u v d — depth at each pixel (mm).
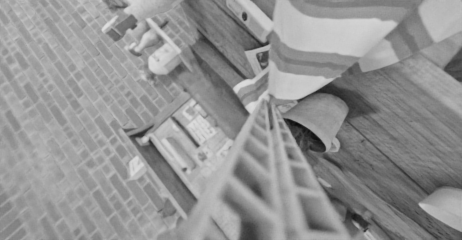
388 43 94
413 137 124
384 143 155
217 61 367
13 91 759
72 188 653
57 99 740
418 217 205
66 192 649
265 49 185
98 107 726
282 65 77
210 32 316
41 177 664
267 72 132
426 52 109
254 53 220
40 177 665
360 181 267
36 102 742
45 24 839
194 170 617
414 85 97
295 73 80
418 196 173
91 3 861
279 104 90
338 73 82
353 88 136
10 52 807
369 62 107
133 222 617
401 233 292
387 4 63
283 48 71
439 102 93
